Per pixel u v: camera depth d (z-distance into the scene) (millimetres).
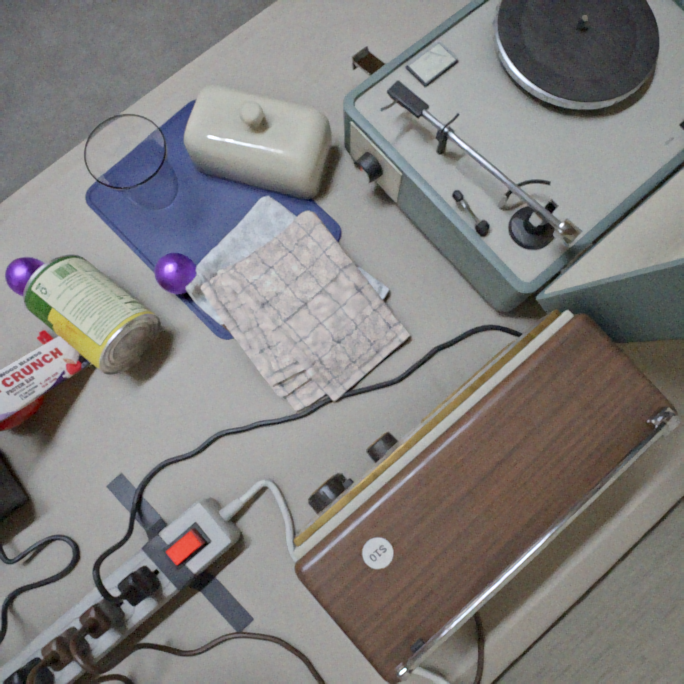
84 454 503
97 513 496
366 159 488
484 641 484
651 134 478
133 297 527
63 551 490
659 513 515
